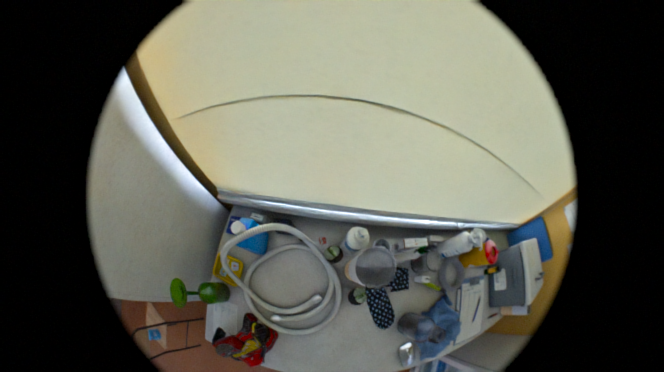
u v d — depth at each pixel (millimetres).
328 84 133
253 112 166
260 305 321
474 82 75
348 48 92
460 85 89
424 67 90
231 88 127
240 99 145
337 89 138
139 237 113
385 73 111
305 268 404
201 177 369
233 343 159
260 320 283
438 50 66
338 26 70
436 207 338
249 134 202
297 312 326
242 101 148
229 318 272
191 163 301
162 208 194
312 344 269
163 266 172
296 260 414
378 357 240
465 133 142
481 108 98
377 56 95
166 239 201
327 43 88
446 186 256
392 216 393
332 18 62
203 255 352
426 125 154
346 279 393
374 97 140
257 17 51
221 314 272
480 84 72
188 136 191
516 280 176
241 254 400
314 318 320
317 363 229
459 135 148
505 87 51
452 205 318
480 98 87
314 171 276
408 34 63
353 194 331
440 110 129
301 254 426
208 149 230
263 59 100
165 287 157
